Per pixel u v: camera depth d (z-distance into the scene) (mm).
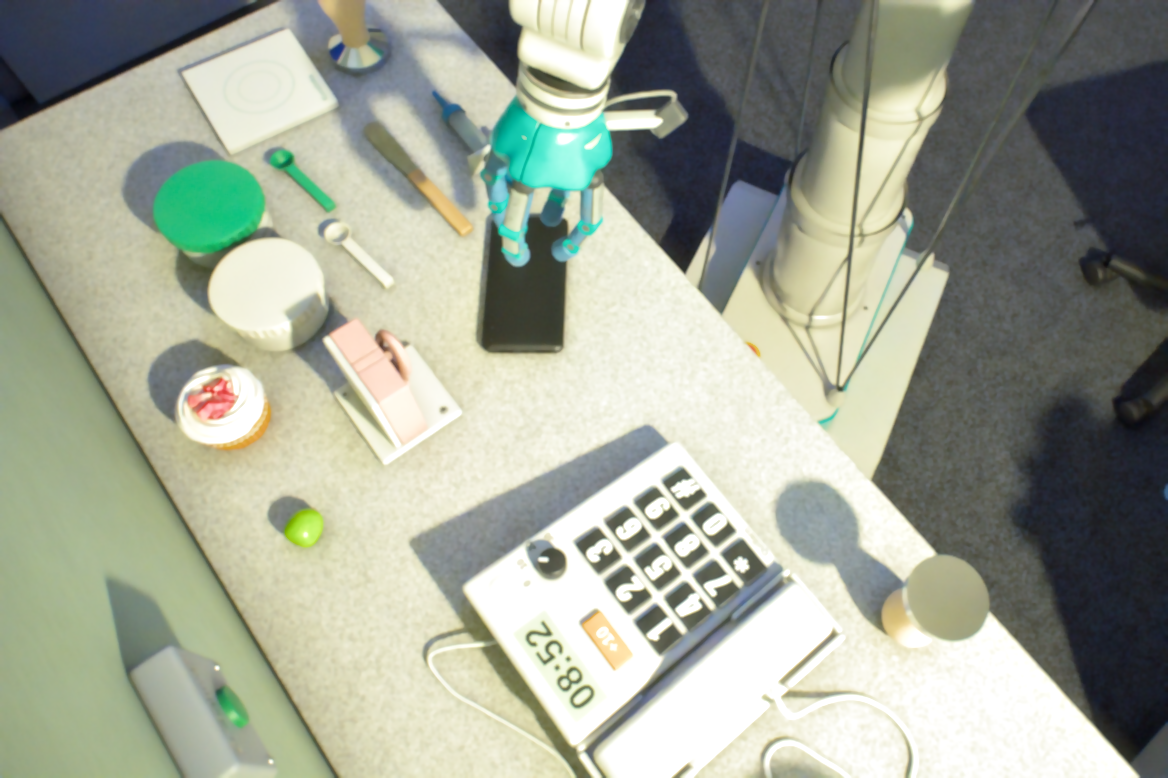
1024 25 2269
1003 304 1914
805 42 2194
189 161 886
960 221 1998
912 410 1794
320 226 865
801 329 1582
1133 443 1797
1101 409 1824
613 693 655
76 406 669
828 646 692
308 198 877
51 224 846
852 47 1109
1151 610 1656
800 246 1414
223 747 426
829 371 1551
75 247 837
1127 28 2289
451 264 857
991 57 2215
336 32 954
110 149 886
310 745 664
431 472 769
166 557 632
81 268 829
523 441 787
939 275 1777
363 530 745
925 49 1042
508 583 680
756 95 2112
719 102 2095
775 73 2145
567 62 604
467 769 675
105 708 394
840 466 797
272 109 909
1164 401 1760
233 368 746
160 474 753
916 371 1832
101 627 447
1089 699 1581
